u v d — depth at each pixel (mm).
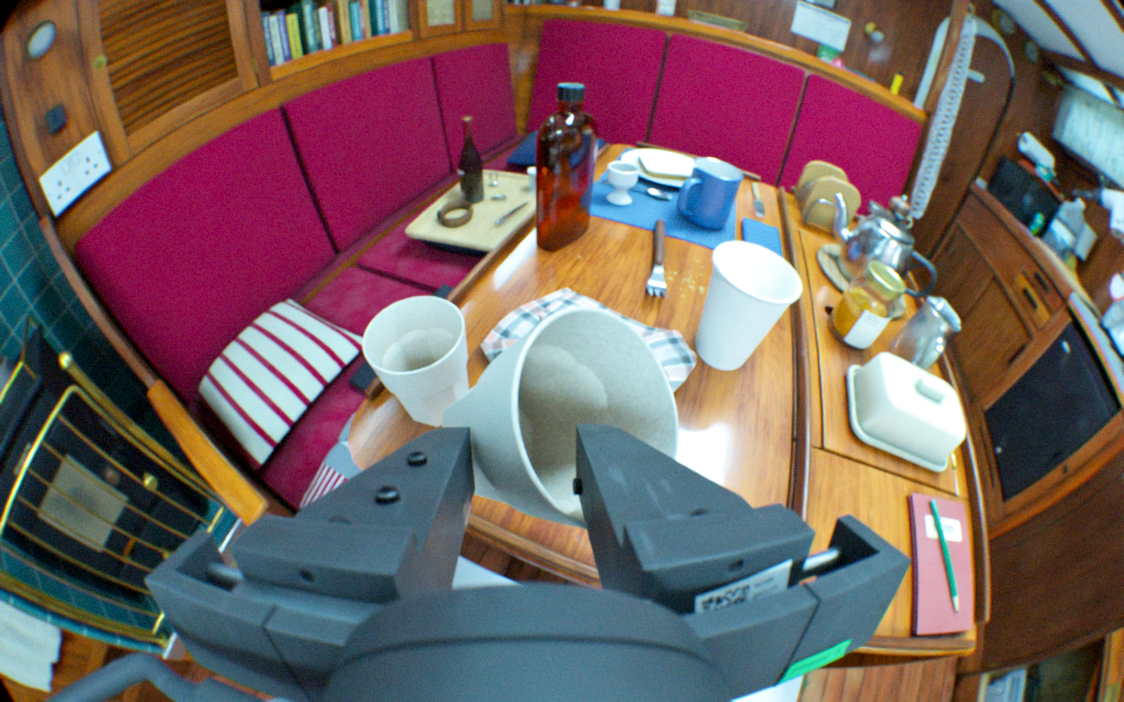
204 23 328
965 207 1245
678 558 54
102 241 315
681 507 80
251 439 503
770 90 1165
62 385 203
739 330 328
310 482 545
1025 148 767
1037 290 724
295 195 739
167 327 503
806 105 1144
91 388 201
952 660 562
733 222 590
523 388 199
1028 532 528
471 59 1125
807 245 578
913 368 321
